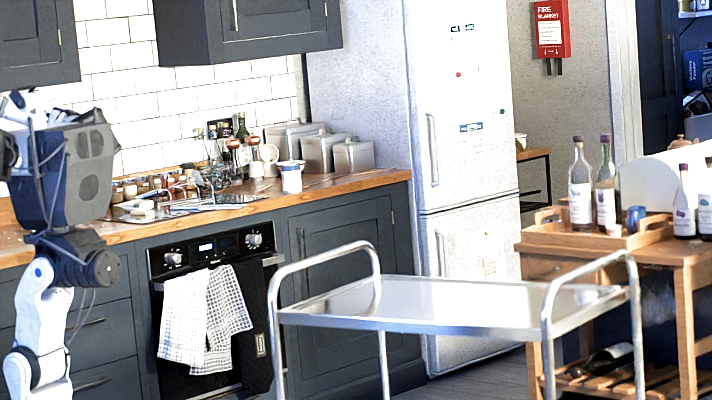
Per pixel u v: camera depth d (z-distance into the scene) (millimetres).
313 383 6019
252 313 5632
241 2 6052
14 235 5428
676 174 4682
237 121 6475
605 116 7186
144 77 6130
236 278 5590
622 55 7073
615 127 7138
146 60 6133
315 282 6014
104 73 5998
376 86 6395
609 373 4719
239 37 6041
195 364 5479
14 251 5076
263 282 5702
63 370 4827
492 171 6579
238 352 5641
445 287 4362
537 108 7469
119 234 5312
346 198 6099
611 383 4643
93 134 4636
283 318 4193
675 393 4643
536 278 4706
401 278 4528
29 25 5379
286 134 6461
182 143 6277
